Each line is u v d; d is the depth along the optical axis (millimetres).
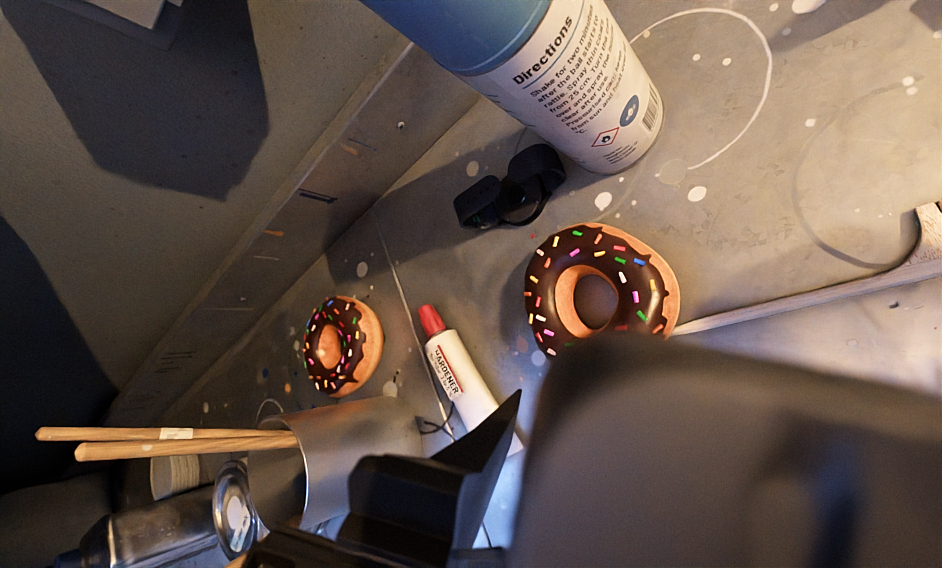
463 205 314
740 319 235
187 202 383
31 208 331
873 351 207
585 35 175
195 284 499
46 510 848
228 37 273
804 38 228
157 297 495
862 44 214
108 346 551
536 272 280
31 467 846
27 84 256
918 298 198
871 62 212
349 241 461
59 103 271
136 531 436
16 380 543
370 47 315
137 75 274
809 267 223
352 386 408
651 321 233
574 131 224
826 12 223
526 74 174
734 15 249
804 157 226
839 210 217
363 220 448
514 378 328
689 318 256
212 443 248
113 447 206
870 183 210
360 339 390
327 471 305
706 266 252
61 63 252
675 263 262
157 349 563
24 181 309
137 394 644
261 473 350
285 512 341
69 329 488
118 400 656
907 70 204
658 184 270
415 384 392
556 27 161
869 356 208
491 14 144
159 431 294
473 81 180
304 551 112
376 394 424
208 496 495
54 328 476
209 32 267
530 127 227
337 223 443
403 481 103
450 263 373
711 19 256
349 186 398
